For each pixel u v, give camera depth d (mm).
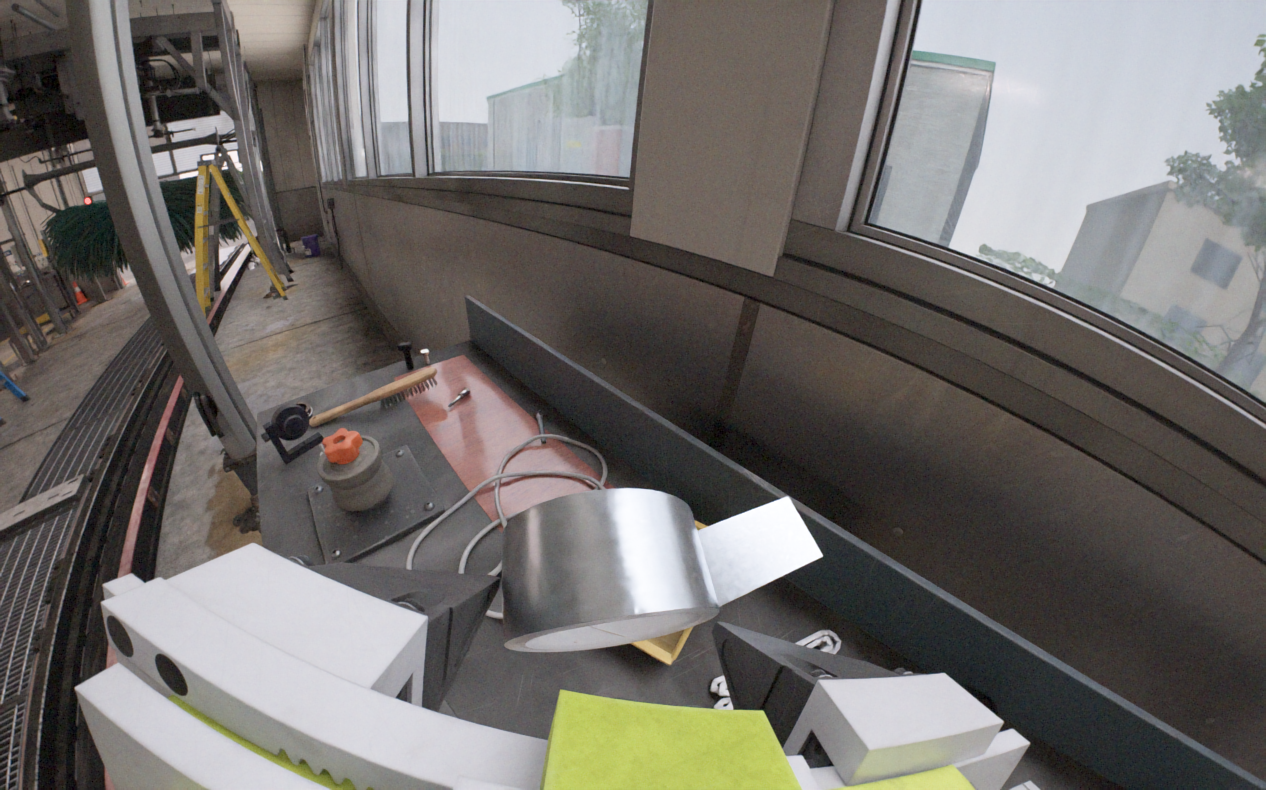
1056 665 222
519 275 894
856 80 298
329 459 356
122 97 363
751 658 93
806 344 467
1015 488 336
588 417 609
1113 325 253
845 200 372
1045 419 294
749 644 97
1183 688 197
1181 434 195
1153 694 227
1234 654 151
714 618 387
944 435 381
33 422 1001
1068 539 301
